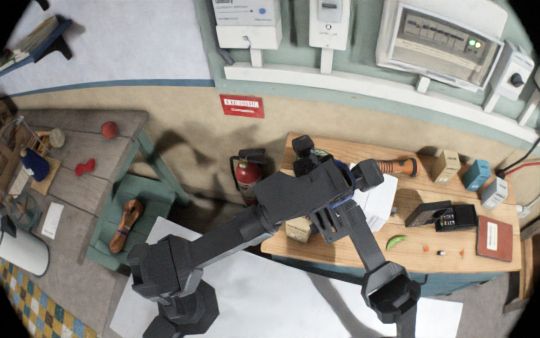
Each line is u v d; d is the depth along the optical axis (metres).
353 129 0.875
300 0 0.518
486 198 0.704
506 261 0.594
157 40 0.713
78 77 0.915
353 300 0.709
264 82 0.768
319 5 0.459
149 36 0.701
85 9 0.598
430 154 0.867
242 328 0.689
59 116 1.120
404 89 0.624
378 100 0.716
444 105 0.612
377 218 0.619
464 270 0.627
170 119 1.059
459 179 0.800
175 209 1.648
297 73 0.676
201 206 1.649
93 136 0.990
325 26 0.505
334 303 0.711
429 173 0.826
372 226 0.660
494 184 0.668
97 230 0.857
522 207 0.930
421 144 0.839
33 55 0.518
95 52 0.777
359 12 0.505
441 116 0.682
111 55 0.786
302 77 0.684
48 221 0.774
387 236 0.728
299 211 0.331
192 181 1.533
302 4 0.527
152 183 1.526
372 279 0.450
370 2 0.474
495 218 0.696
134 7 0.603
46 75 0.926
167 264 0.395
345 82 0.661
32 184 0.863
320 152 0.881
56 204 0.815
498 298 1.072
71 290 1.331
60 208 0.804
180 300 0.656
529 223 1.051
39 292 1.279
